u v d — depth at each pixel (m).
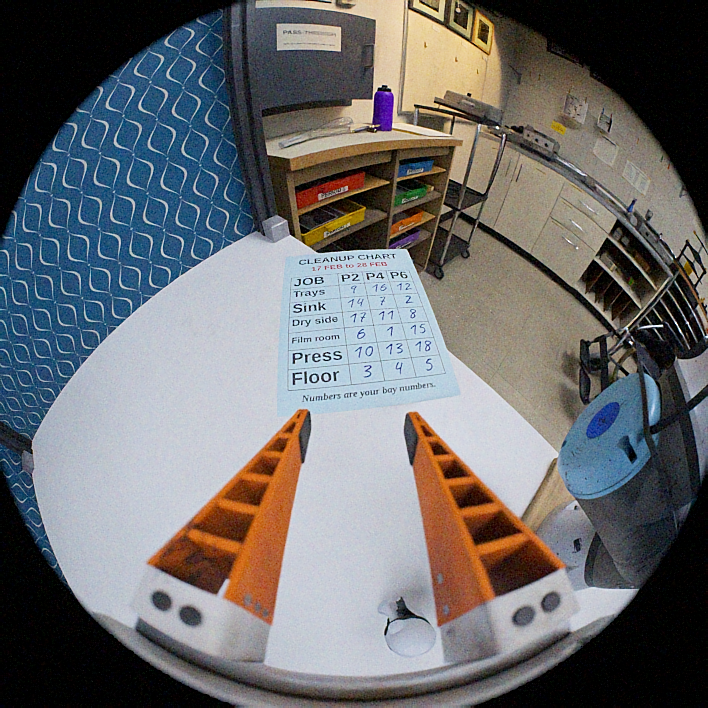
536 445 0.243
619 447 0.065
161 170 0.227
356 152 0.495
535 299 1.467
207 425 0.254
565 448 0.117
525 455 0.238
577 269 1.327
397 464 0.240
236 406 0.268
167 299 0.359
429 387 0.284
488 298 1.435
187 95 0.152
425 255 1.306
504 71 0.723
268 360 0.300
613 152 0.630
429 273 1.526
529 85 0.757
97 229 0.198
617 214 0.774
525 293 1.490
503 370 1.170
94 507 0.164
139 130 0.143
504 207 1.536
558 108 0.753
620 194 0.855
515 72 0.722
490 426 0.259
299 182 0.509
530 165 1.114
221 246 0.421
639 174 0.524
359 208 0.760
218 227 0.387
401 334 0.322
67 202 0.118
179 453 0.233
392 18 0.262
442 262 1.380
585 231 1.071
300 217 0.779
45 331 0.178
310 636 0.132
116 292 0.293
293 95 0.412
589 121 0.603
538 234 1.449
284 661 0.103
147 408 0.257
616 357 1.231
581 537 0.115
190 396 0.271
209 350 0.306
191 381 0.281
